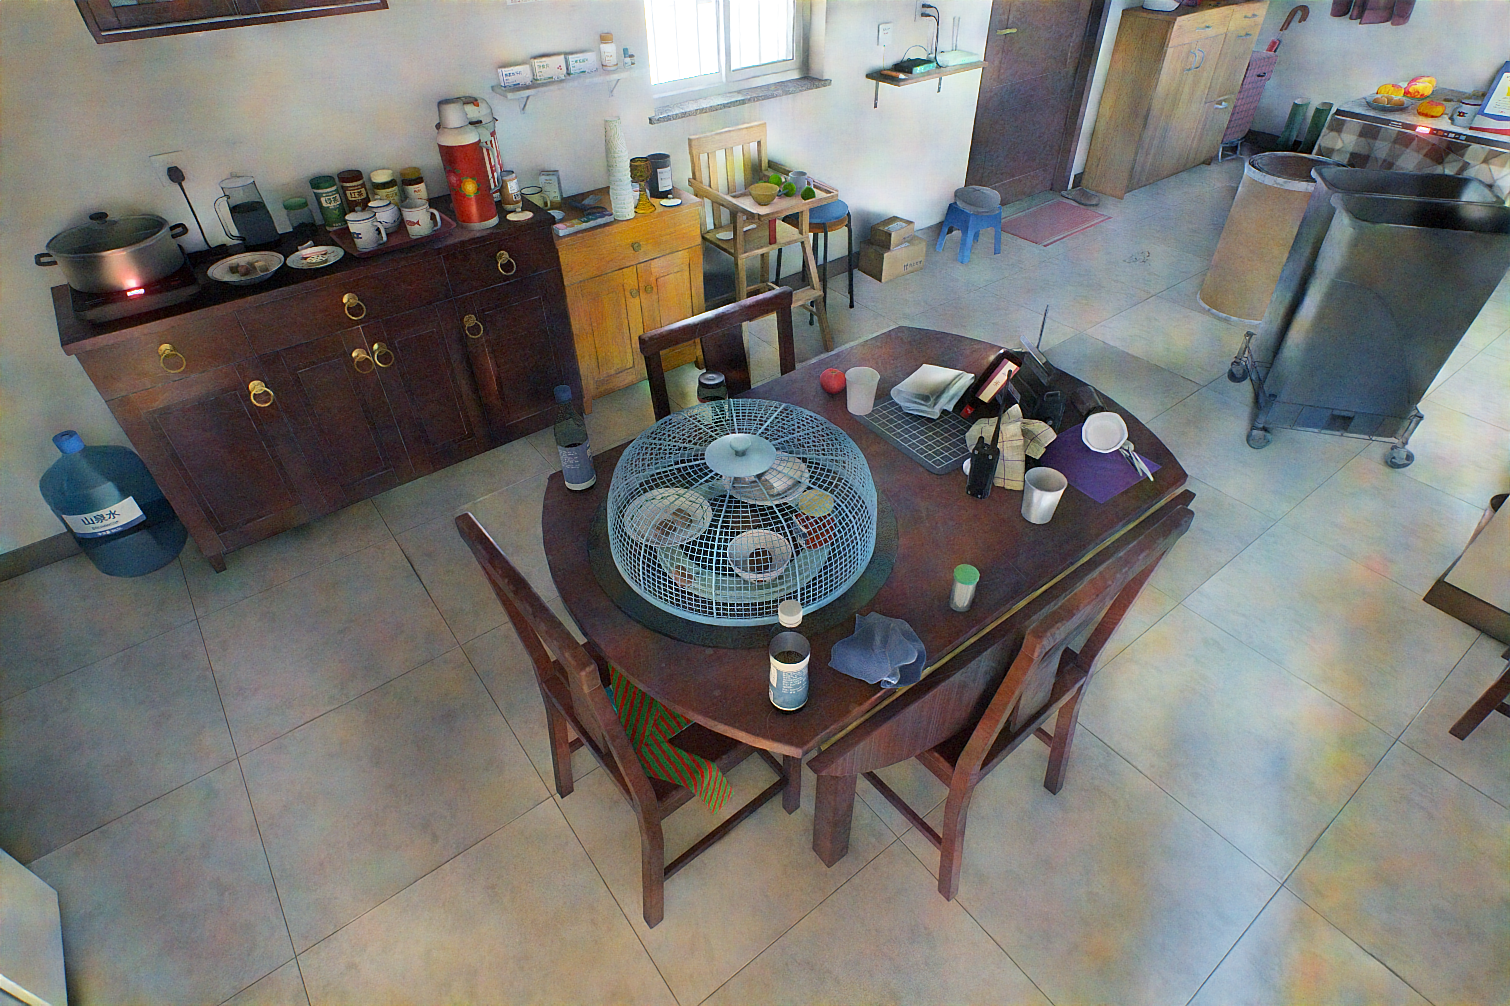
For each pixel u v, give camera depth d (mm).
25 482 2494
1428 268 2469
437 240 2493
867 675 1305
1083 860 1837
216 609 2477
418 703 2198
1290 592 2459
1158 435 3093
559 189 2962
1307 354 2750
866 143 3902
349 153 2577
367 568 2604
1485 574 2273
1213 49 4729
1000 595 1449
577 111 2958
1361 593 2451
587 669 1140
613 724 1258
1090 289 4060
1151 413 3208
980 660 1402
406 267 2444
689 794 1557
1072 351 3591
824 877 1817
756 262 3860
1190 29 4482
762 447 1450
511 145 2875
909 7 3643
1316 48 5288
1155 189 5132
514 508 2823
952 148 4293
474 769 2040
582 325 3004
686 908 1770
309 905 1788
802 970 1671
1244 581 2497
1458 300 2505
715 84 3375
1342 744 2055
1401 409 2776
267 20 2088
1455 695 2163
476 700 2202
